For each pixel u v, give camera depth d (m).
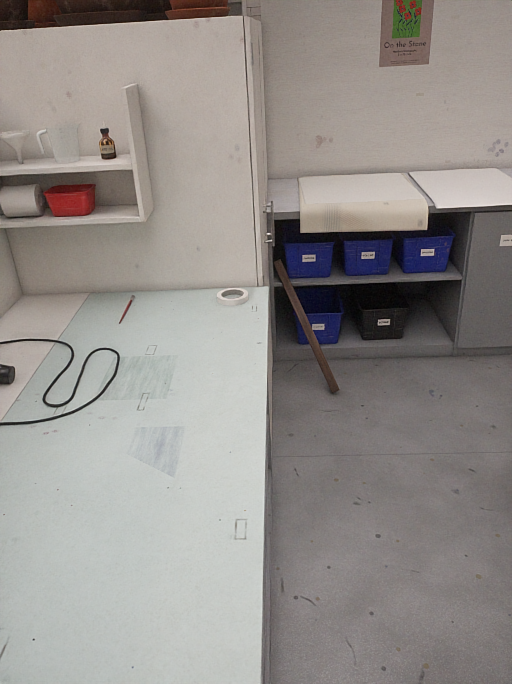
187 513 1.113
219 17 1.684
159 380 1.549
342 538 2.181
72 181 1.928
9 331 1.865
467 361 3.257
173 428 1.357
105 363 1.647
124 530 1.083
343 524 2.242
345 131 3.432
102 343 1.756
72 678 0.837
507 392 2.968
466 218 2.983
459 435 2.683
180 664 0.847
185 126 1.832
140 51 1.734
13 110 1.826
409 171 3.531
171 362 1.632
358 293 3.598
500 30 3.156
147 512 1.121
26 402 1.489
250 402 1.435
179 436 1.328
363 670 1.731
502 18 3.128
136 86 1.763
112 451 1.293
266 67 3.280
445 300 3.415
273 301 3.179
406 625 1.853
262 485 1.170
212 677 0.827
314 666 1.750
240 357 1.636
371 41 3.201
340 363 3.313
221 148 1.861
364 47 3.216
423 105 3.350
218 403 1.438
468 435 2.679
